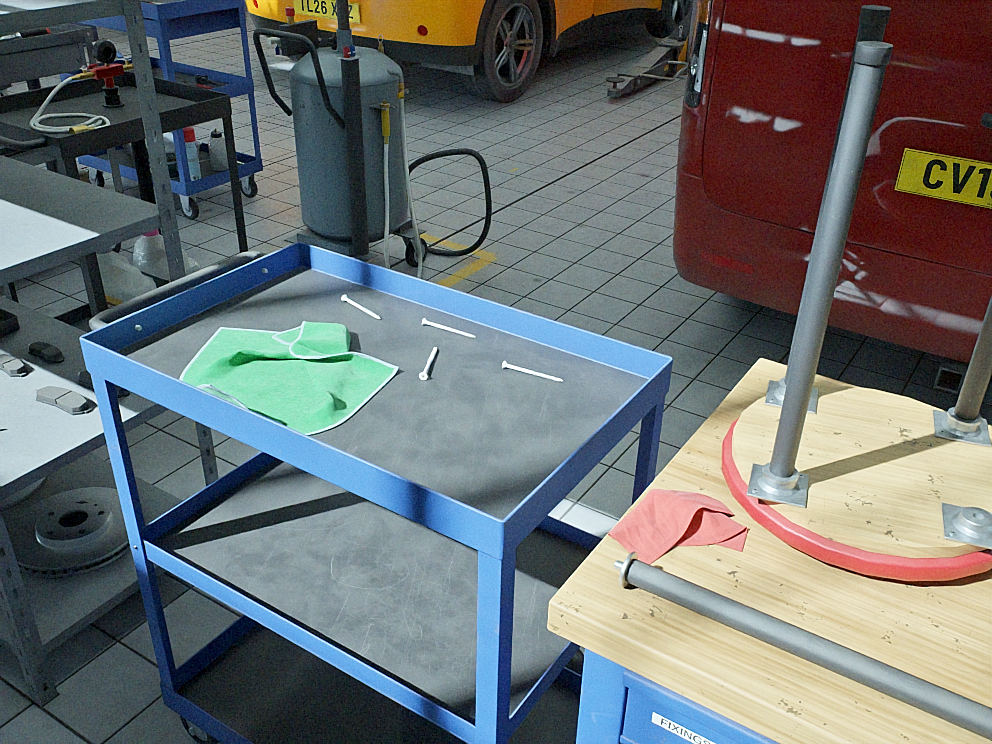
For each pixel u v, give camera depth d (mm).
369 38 5563
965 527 945
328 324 1462
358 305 1549
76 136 2327
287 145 5132
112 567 2043
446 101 6020
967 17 2243
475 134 5413
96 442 1811
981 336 1048
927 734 797
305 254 1681
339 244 3472
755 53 2560
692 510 1004
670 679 872
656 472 2629
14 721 1865
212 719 1655
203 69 4298
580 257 3917
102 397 1396
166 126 2538
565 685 1789
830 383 1296
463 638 1411
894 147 2445
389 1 5378
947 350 2611
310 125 3270
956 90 2311
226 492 1699
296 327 1491
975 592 947
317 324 1469
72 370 2013
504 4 5604
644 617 904
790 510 975
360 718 1714
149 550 1533
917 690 807
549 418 1283
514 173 4830
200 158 4448
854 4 2372
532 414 1290
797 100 2538
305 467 1181
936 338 2602
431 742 1564
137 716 1881
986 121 2280
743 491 1026
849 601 931
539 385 1357
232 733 1633
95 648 2029
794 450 970
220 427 1249
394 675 1347
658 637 883
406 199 3572
